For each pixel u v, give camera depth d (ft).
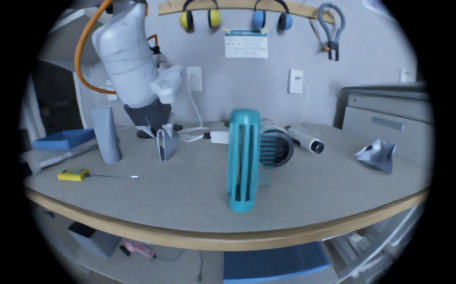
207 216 0.509
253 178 0.484
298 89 1.957
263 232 0.432
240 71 1.973
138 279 1.314
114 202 0.522
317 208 0.508
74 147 1.164
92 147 1.058
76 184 0.589
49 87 3.635
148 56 0.496
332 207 0.497
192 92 2.088
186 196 0.619
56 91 3.669
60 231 1.973
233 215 0.515
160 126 1.666
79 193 0.526
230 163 0.503
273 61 1.904
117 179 0.699
